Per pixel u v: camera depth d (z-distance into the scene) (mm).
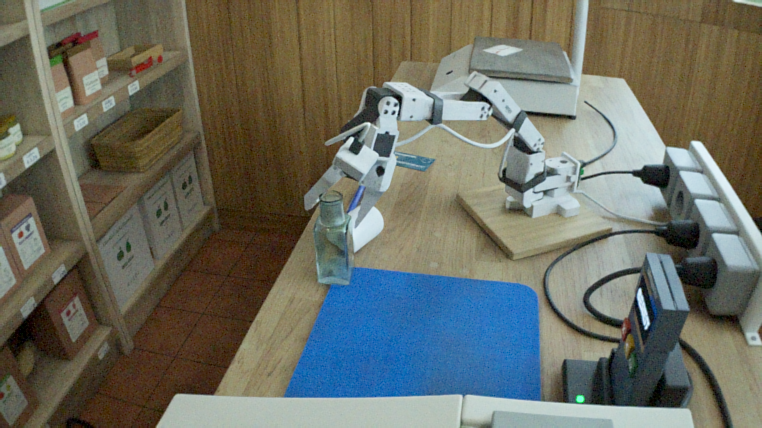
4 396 1298
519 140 768
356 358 606
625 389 473
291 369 599
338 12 1926
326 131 2192
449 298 690
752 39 1678
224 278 2235
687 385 427
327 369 593
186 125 2258
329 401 357
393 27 1919
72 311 1625
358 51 1992
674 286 424
